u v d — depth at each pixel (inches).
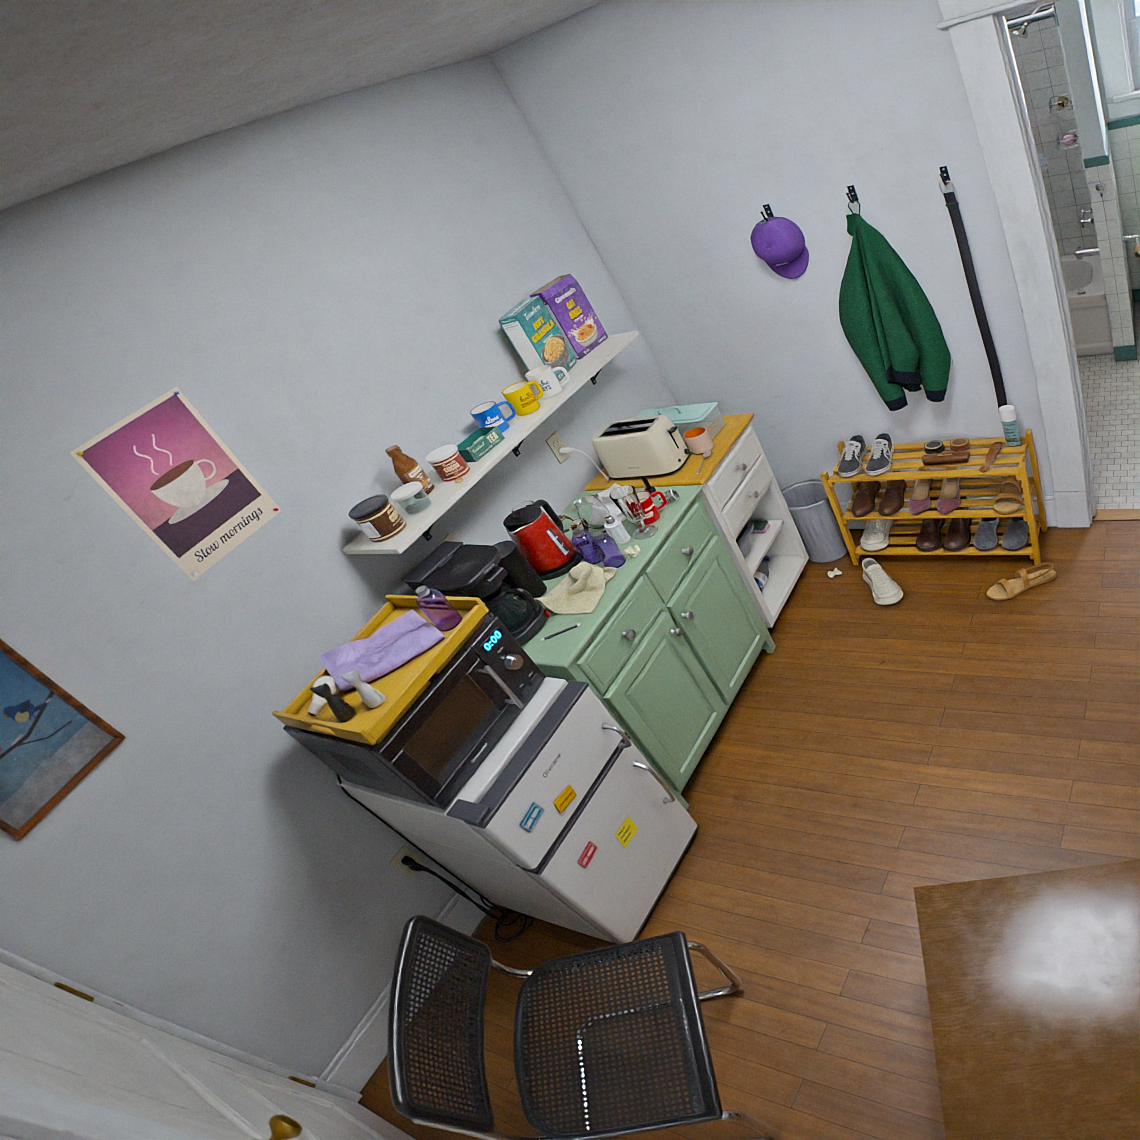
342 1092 76.76
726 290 109.70
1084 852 73.47
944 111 78.52
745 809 95.20
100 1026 53.02
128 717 63.31
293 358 75.47
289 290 74.64
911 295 95.86
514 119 98.74
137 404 63.61
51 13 25.18
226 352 69.86
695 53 84.51
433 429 89.94
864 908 78.31
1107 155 118.50
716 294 110.92
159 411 65.14
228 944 69.37
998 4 67.15
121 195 60.80
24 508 56.72
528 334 94.46
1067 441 103.26
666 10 81.56
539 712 75.27
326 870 78.53
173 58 37.76
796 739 101.43
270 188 72.03
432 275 89.01
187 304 66.52
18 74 29.36
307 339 76.59
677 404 130.40
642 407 122.48
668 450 101.55
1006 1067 47.53
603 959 66.65
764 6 77.15
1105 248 130.86
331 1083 76.45
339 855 79.87
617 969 65.33
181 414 66.74
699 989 77.34
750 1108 64.96
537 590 89.77
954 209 86.04
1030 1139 43.34
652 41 85.24
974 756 88.61
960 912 58.56
